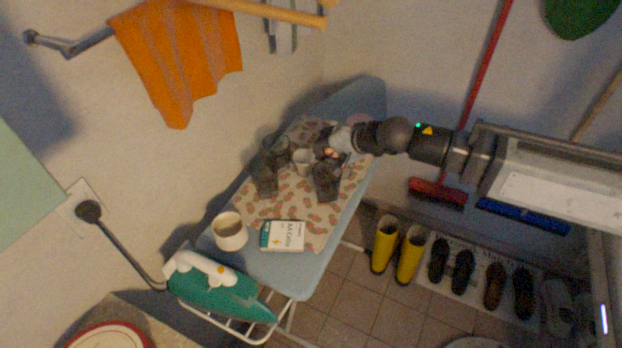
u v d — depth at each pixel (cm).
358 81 141.3
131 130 74.7
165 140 84.5
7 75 52.1
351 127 77.2
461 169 64.0
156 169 84.9
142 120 76.5
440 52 130.5
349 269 180.6
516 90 127.5
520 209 162.1
